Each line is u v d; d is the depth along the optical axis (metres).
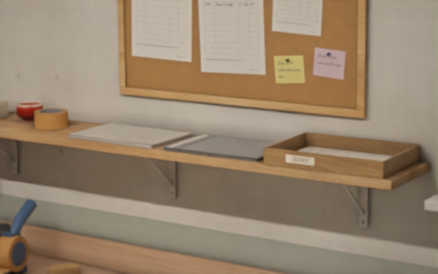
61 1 3.585
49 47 3.644
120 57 3.477
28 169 3.782
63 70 3.629
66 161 3.687
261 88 3.236
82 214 3.689
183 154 3.142
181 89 3.384
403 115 3.030
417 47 2.976
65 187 3.708
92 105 3.590
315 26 3.110
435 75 2.962
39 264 3.695
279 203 3.283
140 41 3.433
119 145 3.258
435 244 3.044
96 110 3.585
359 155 3.060
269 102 3.223
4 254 3.523
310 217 3.236
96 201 3.648
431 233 3.045
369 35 3.043
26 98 3.733
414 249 3.079
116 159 3.575
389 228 3.109
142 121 3.496
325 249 3.227
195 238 3.464
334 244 3.209
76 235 3.692
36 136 3.419
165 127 3.453
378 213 3.119
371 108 3.076
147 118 3.484
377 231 3.130
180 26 3.347
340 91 3.105
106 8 3.496
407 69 3.001
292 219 3.269
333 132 3.150
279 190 3.275
